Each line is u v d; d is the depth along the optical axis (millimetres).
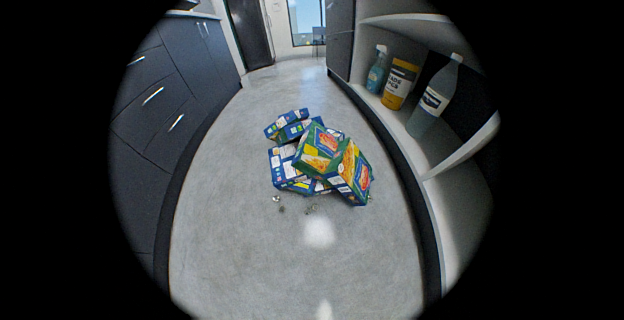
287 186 294
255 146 491
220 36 519
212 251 226
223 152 494
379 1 148
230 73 815
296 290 170
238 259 223
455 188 156
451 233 96
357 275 180
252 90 981
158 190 223
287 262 225
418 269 129
